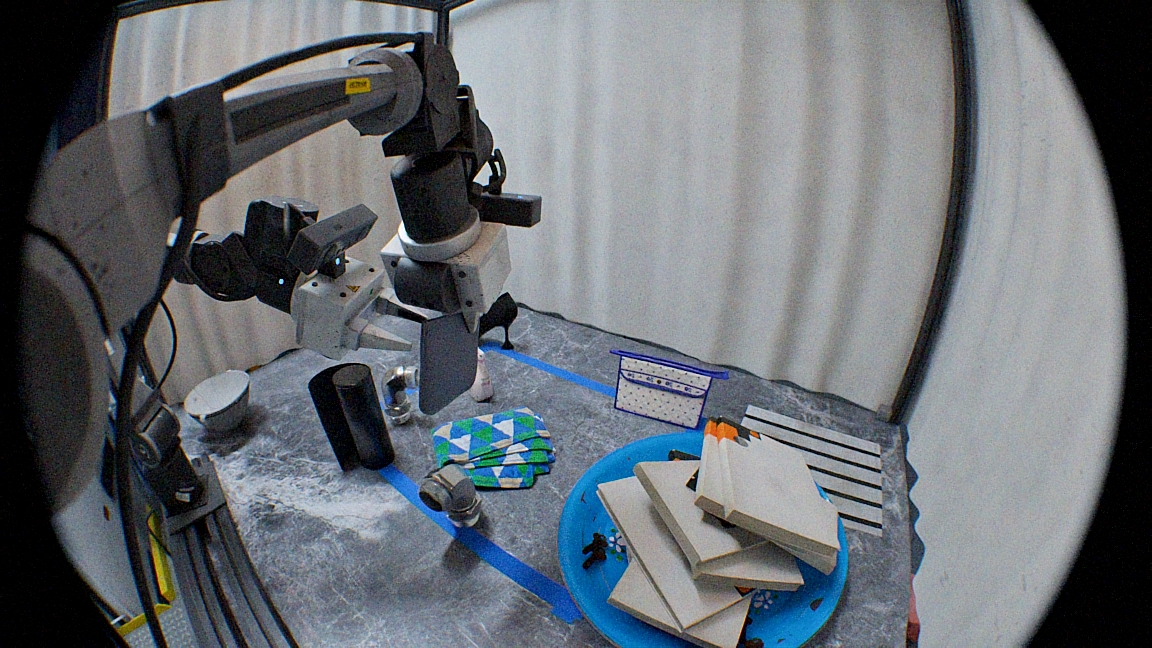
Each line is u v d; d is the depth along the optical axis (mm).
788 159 657
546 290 1149
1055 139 143
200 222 615
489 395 762
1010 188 286
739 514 318
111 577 452
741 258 791
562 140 945
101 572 402
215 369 718
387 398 653
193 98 60
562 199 1010
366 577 385
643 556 369
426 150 238
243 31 525
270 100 99
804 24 519
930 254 532
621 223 927
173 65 405
